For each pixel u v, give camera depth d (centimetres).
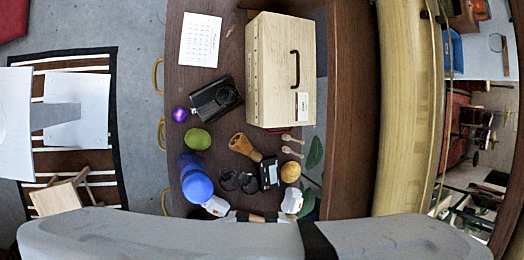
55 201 76.1
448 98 291.8
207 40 56.0
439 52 20.3
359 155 28.4
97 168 111.0
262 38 49.6
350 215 29.5
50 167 96.8
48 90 91.7
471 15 124.9
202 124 58.5
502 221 8.5
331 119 26.3
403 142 23.0
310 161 99.4
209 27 55.6
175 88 54.3
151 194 127.4
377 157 30.4
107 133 111.3
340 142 26.5
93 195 110.7
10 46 74.1
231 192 64.4
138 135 120.8
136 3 109.1
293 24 52.0
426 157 21.9
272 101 52.2
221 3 56.0
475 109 267.7
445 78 187.0
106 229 7.6
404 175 23.3
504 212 8.5
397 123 23.5
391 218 10.0
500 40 120.8
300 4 55.2
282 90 52.9
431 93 20.8
